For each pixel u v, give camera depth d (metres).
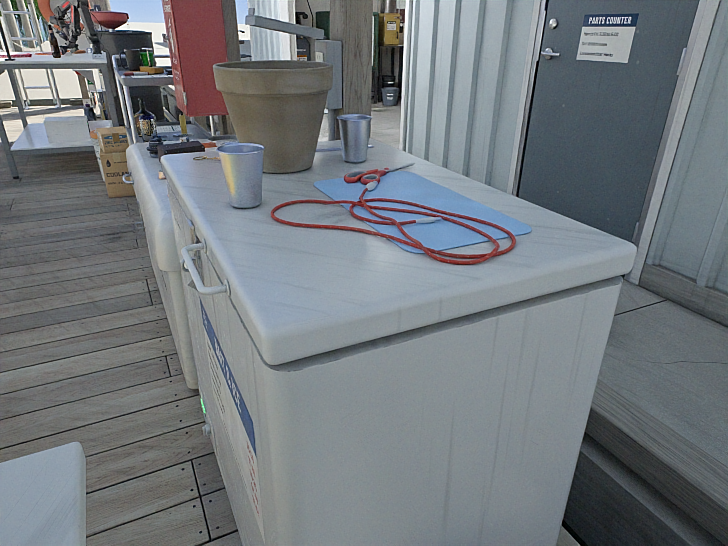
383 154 1.296
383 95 7.942
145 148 2.317
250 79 0.988
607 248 0.762
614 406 1.504
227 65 1.128
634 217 2.487
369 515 0.749
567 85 2.698
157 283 2.429
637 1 2.291
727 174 2.109
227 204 0.929
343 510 0.719
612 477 1.464
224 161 0.868
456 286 0.651
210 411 1.342
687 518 1.348
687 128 2.191
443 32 3.580
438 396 0.711
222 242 0.769
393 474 0.736
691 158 2.224
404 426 0.705
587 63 2.568
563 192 2.847
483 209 0.909
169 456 1.516
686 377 1.879
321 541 0.724
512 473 0.873
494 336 0.712
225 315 0.795
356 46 1.387
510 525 0.939
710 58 2.067
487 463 0.829
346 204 0.928
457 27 3.428
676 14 2.155
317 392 0.612
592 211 2.698
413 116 4.109
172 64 2.636
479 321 0.687
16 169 4.089
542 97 2.861
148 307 2.298
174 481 1.435
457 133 3.640
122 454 1.522
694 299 2.295
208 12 2.408
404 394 0.680
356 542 0.760
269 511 0.751
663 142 2.291
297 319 0.572
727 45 2.030
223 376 0.955
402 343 0.641
